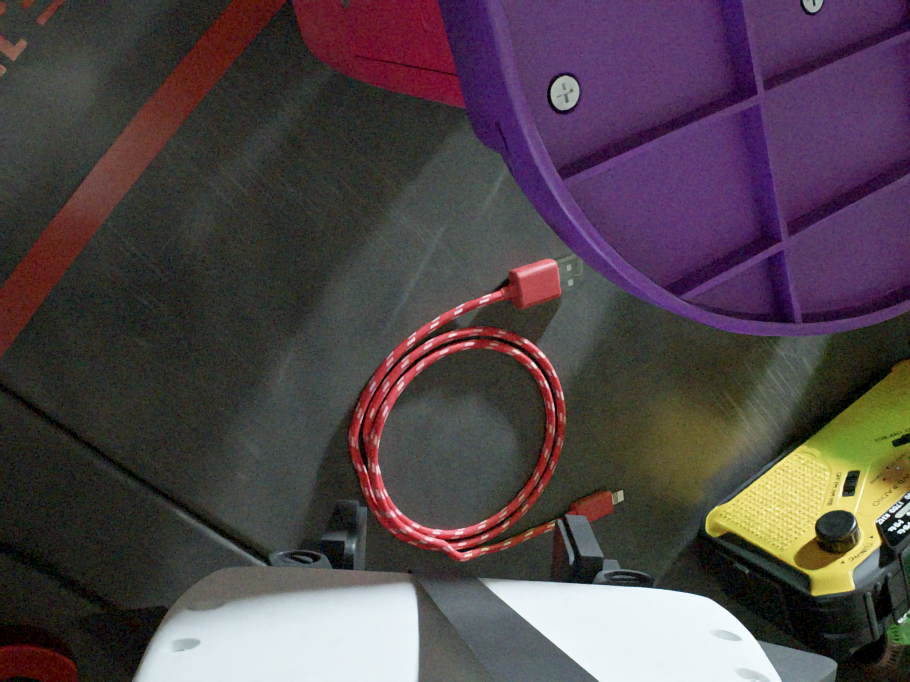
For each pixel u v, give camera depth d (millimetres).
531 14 186
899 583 489
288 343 401
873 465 533
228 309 384
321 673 145
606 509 504
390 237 413
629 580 243
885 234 253
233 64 361
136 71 342
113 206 350
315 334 406
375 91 394
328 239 399
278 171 381
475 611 162
